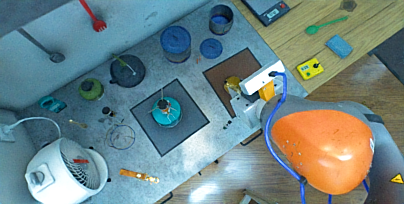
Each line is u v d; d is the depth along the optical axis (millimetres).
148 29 937
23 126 871
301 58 964
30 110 898
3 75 706
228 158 1686
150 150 863
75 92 918
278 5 1004
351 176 313
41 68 773
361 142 319
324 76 944
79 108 902
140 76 897
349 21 1011
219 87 925
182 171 845
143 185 831
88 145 866
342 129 330
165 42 872
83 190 635
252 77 439
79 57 837
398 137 1735
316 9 1024
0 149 694
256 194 1320
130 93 919
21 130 845
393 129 1750
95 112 898
